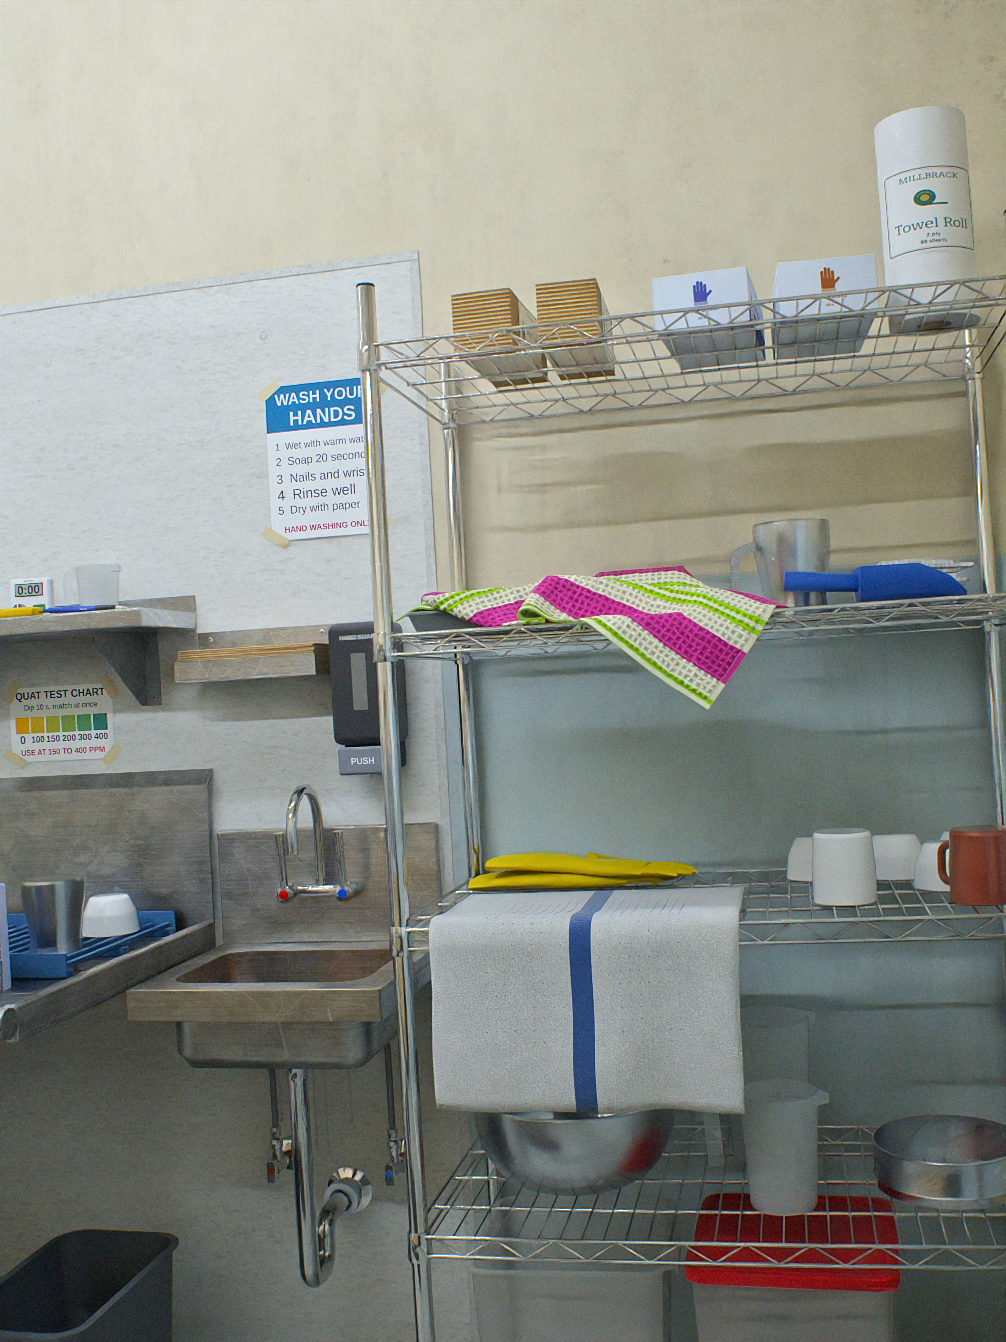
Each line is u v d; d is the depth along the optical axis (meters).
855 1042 2.053
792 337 1.832
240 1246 2.251
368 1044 1.899
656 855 2.117
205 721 2.269
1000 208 2.017
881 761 2.048
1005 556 2.013
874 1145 1.787
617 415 2.134
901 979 2.040
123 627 2.086
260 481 2.252
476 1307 2.167
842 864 1.696
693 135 2.112
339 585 2.223
